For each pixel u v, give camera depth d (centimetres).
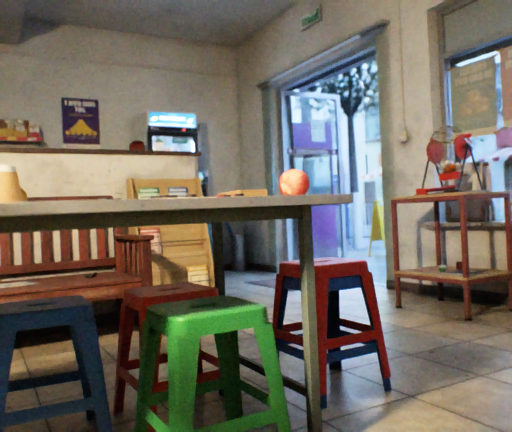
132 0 536.3
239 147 697.4
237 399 164.1
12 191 132.1
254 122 659.6
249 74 666.4
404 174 432.6
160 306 145.1
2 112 557.6
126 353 187.7
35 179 332.3
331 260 207.7
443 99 407.4
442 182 368.8
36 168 332.8
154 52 642.7
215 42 676.1
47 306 154.9
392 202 363.6
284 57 590.7
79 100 597.0
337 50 505.0
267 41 622.9
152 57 641.3
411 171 425.6
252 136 665.8
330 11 512.4
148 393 150.2
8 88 561.1
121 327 182.8
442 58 406.7
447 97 407.4
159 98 644.3
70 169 343.0
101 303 350.5
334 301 223.1
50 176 336.8
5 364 141.9
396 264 362.6
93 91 605.2
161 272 347.4
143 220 123.5
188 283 194.7
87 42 603.3
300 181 147.0
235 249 662.7
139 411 145.3
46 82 580.2
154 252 350.4
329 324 225.1
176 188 370.5
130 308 187.3
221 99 686.1
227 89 690.9
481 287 370.5
